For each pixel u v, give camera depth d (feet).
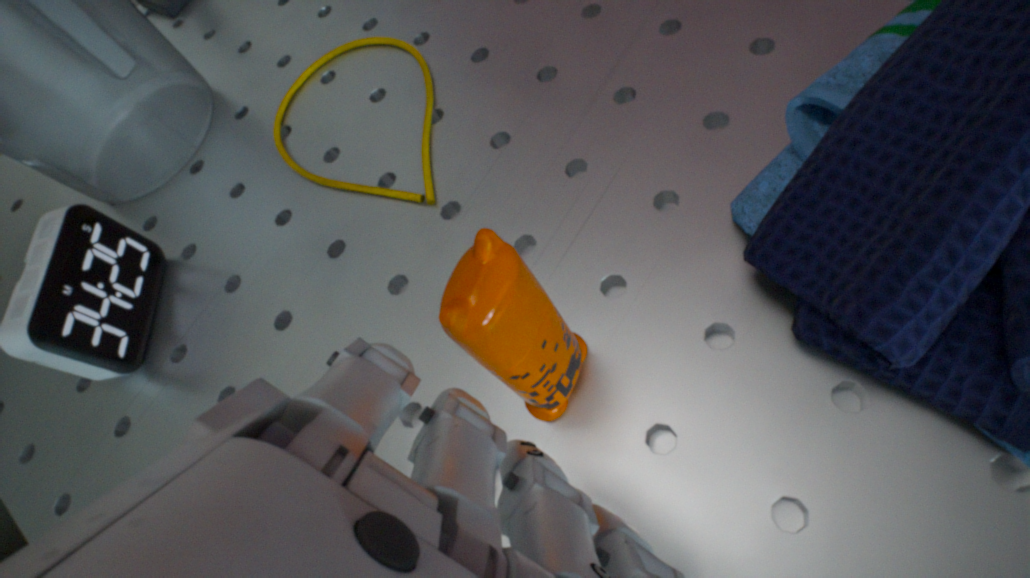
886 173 0.657
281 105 1.302
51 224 1.034
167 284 1.203
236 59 1.466
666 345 0.815
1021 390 0.566
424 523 0.172
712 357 0.788
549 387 0.732
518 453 0.399
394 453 0.881
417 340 0.951
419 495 0.200
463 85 1.162
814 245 0.688
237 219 1.216
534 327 0.623
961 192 0.577
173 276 1.207
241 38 1.499
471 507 0.234
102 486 1.038
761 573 0.670
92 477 1.054
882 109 0.673
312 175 1.173
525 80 1.113
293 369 1.008
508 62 1.148
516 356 0.616
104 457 1.065
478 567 0.194
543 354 0.669
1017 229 0.577
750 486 0.710
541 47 1.135
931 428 0.675
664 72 1.013
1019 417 0.592
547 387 0.728
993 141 0.565
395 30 1.306
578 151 1.003
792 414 0.728
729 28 1.007
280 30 1.456
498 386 0.871
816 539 0.667
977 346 0.611
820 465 0.696
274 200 1.203
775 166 0.822
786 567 0.665
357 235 1.088
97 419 1.110
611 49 1.075
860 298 0.620
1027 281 0.556
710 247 0.854
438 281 0.986
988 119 0.578
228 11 1.576
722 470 0.727
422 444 0.319
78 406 1.140
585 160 0.990
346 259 1.073
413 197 1.062
